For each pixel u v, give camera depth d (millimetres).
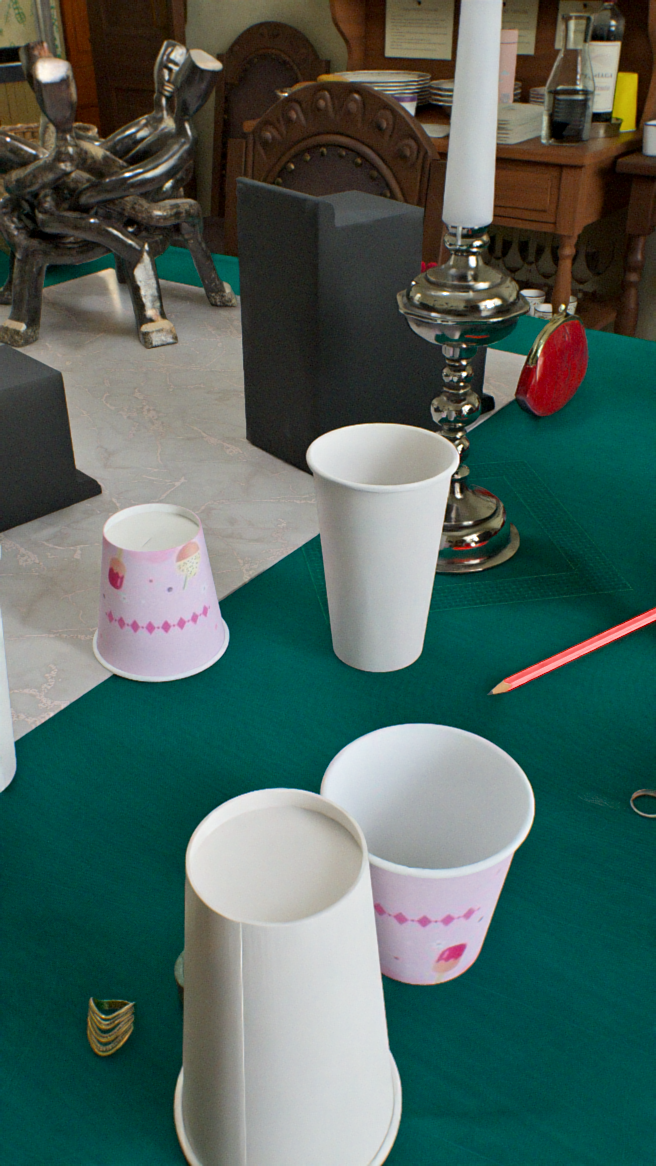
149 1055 413
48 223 1120
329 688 621
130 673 629
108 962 452
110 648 631
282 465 890
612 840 513
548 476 874
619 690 618
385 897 405
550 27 2391
